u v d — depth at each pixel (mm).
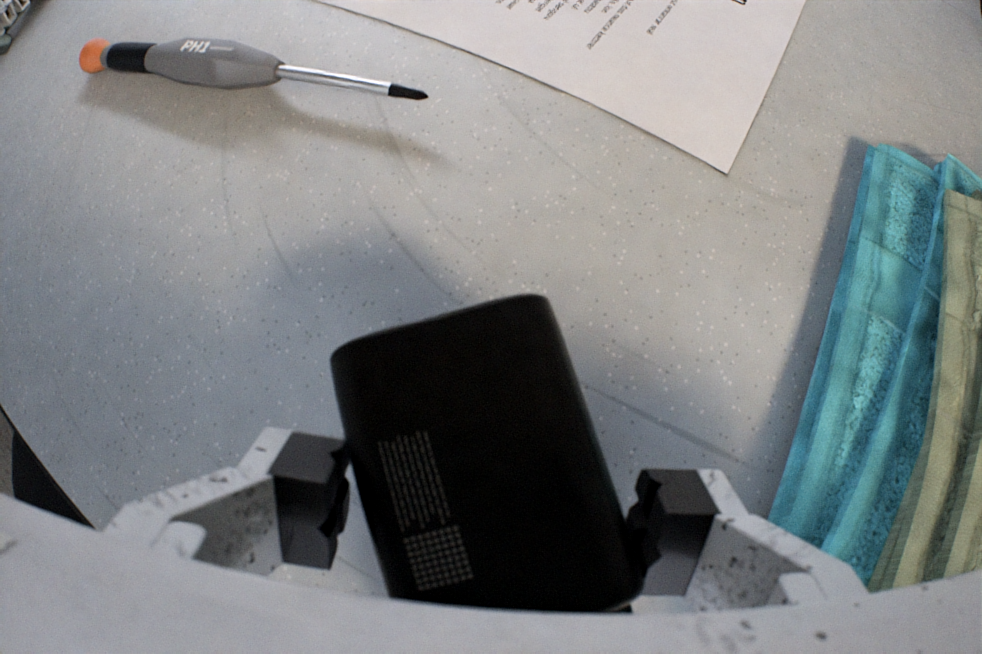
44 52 183
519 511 83
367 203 148
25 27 195
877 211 140
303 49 170
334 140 156
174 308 139
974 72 180
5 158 161
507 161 153
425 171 152
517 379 90
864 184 148
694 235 146
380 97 161
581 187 150
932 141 162
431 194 149
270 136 157
